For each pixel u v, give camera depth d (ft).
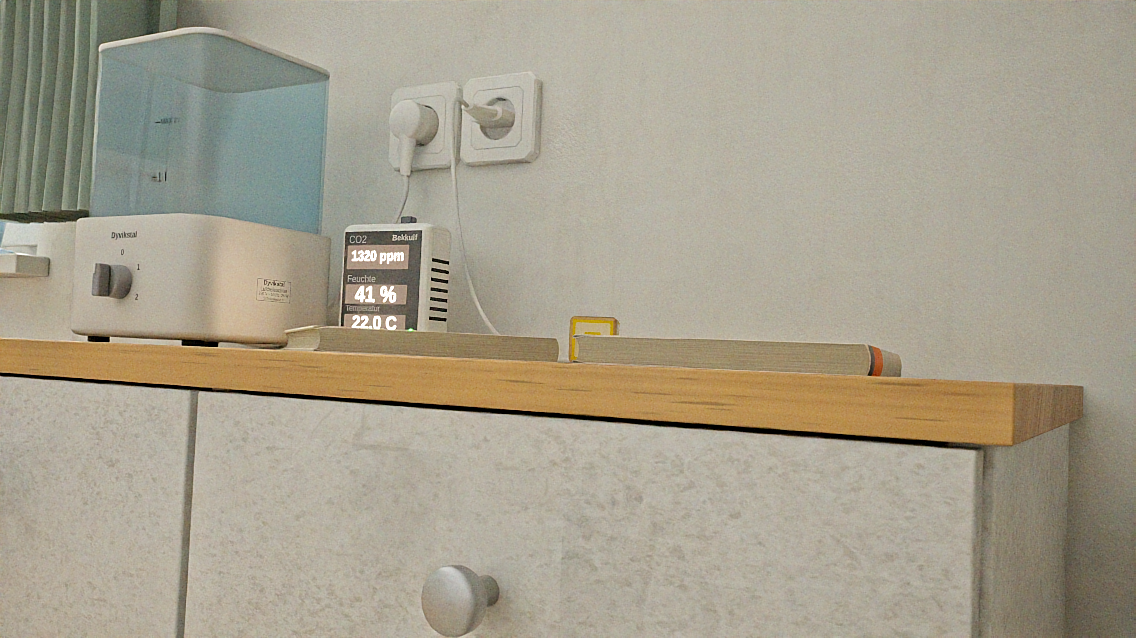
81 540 1.946
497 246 3.081
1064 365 2.294
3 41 3.644
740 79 2.720
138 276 2.723
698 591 1.319
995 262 2.379
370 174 3.348
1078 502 2.265
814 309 2.586
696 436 1.333
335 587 1.625
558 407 1.431
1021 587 1.475
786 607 1.261
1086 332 2.276
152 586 1.839
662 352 1.652
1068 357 2.291
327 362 1.651
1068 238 2.305
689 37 2.802
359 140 3.380
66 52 3.472
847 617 1.223
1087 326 2.276
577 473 1.418
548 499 1.439
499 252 3.076
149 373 1.866
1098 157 2.284
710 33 2.771
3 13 3.652
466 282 3.130
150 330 2.687
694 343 1.633
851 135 2.564
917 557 1.187
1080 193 2.298
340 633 1.614
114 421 1.918
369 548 1.595
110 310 2.773
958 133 2.436
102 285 2.689
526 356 2.010
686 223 2.775
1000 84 2.395
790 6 2.662
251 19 3.669
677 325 2.772
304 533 1.664
